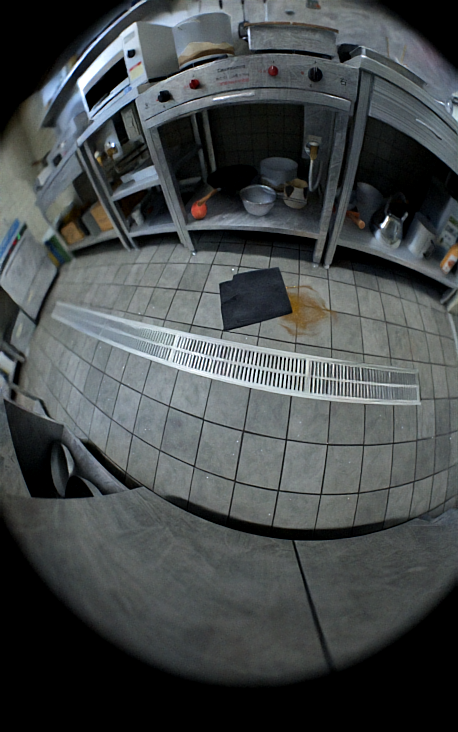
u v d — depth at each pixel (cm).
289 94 29.7
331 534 37.4
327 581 14.4
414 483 37.3
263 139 82.6
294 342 68.7
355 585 11.0
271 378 69.4
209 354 69.9
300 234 71.2
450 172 39.1
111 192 69.3
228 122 76.0
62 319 89.3
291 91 28.8
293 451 52.4
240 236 97.3
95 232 97.0
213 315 76.6
